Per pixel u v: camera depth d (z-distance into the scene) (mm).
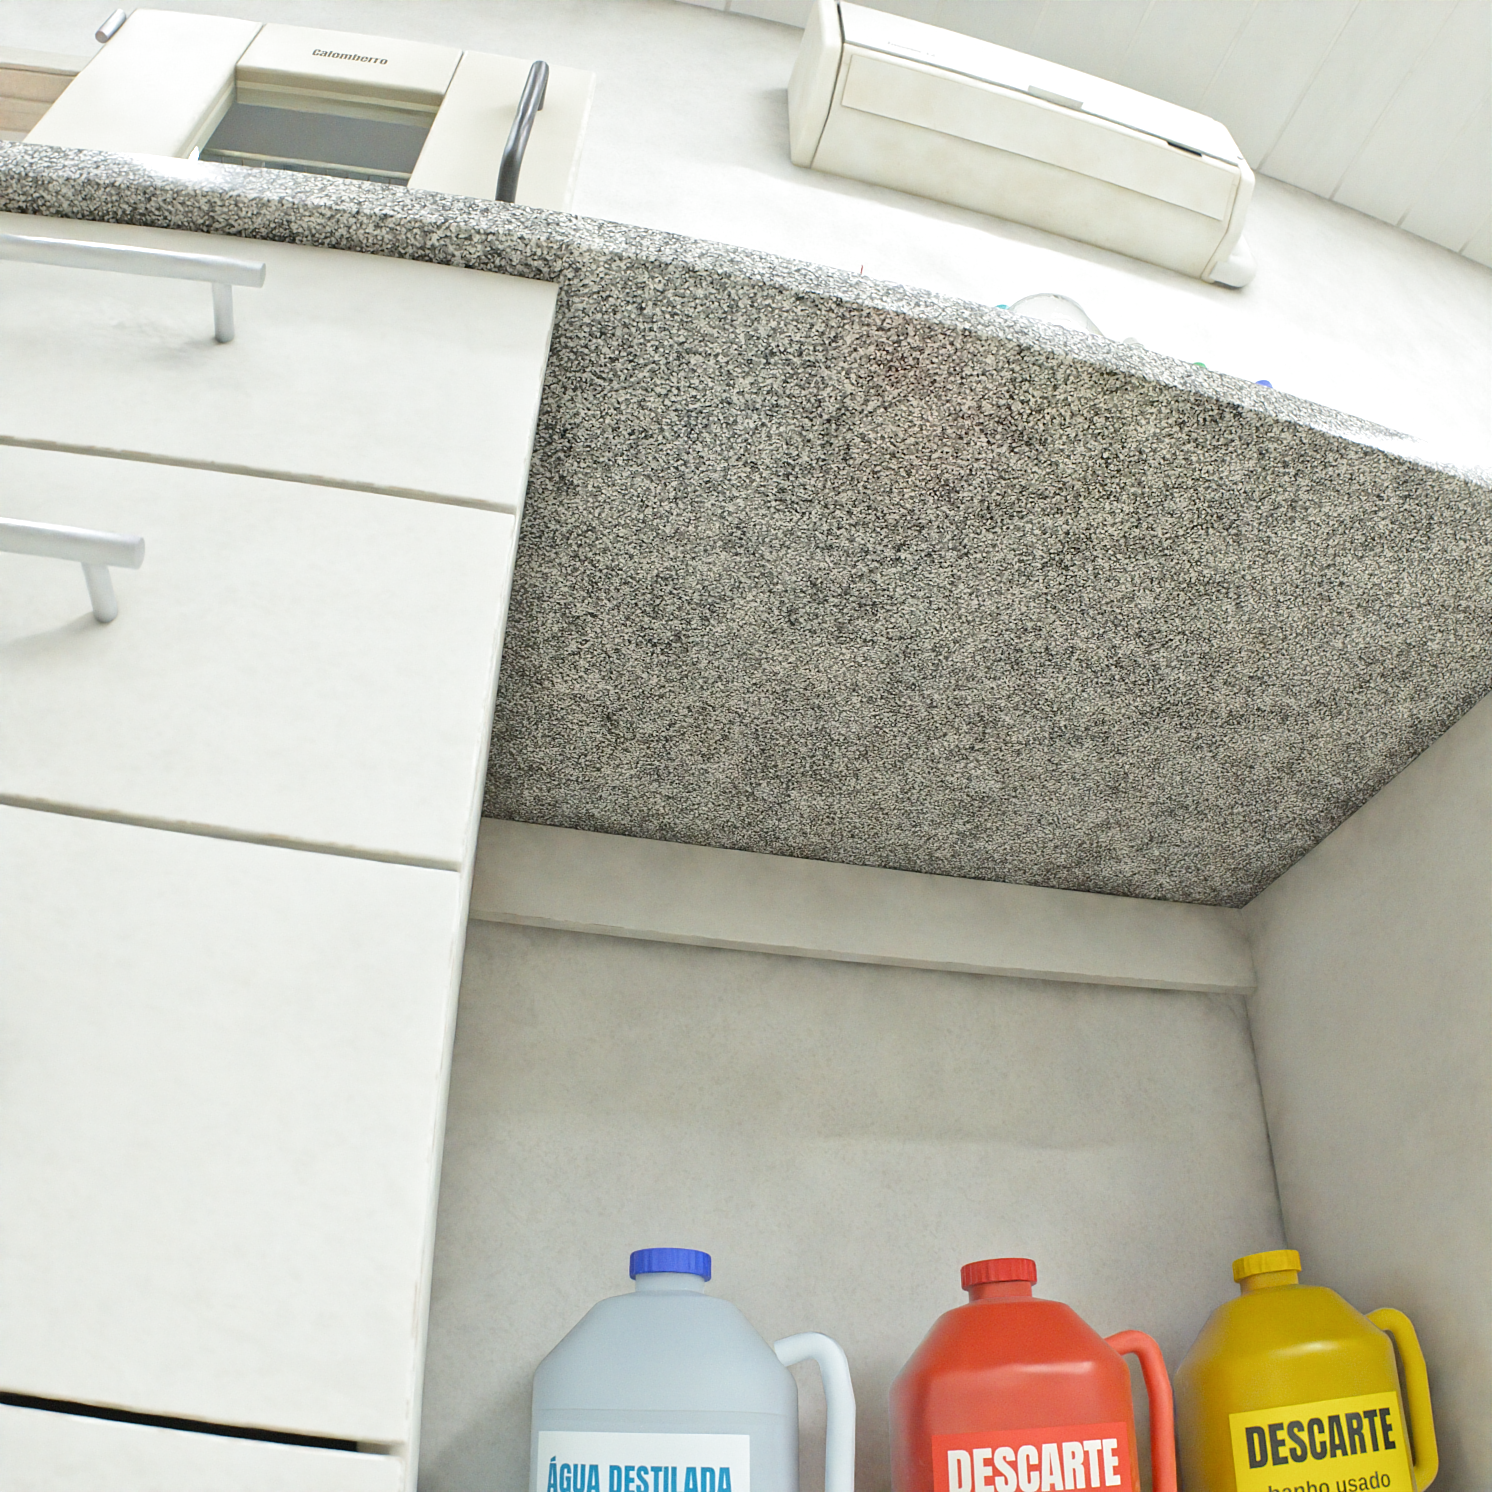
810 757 967
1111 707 913
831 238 1747
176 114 792
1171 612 820
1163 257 1976
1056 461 707
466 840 435
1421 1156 886
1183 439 689
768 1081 1007
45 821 374
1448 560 768
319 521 474
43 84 1557
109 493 454
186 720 410
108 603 415
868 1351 899
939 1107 1033
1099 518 746
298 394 509
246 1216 327
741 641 847
